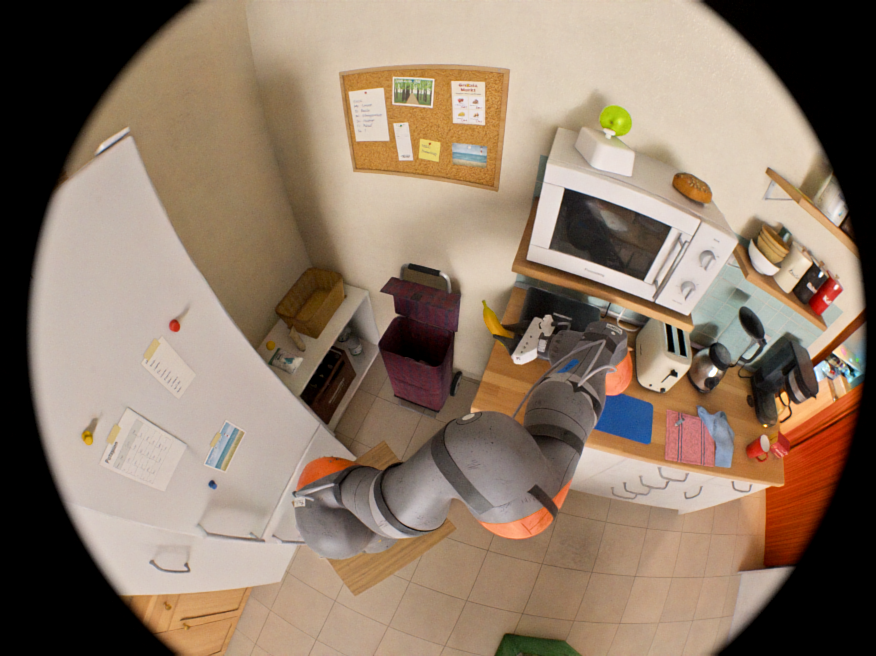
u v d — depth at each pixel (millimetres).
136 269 328
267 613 1033
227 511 662
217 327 567
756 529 1124
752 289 759
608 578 1211
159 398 428
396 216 1239
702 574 1062
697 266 512
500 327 799
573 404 471
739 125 421
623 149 470
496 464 358
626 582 1172
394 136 930
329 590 1204
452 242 1248
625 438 881
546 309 1056
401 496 420
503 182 953
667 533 1317
